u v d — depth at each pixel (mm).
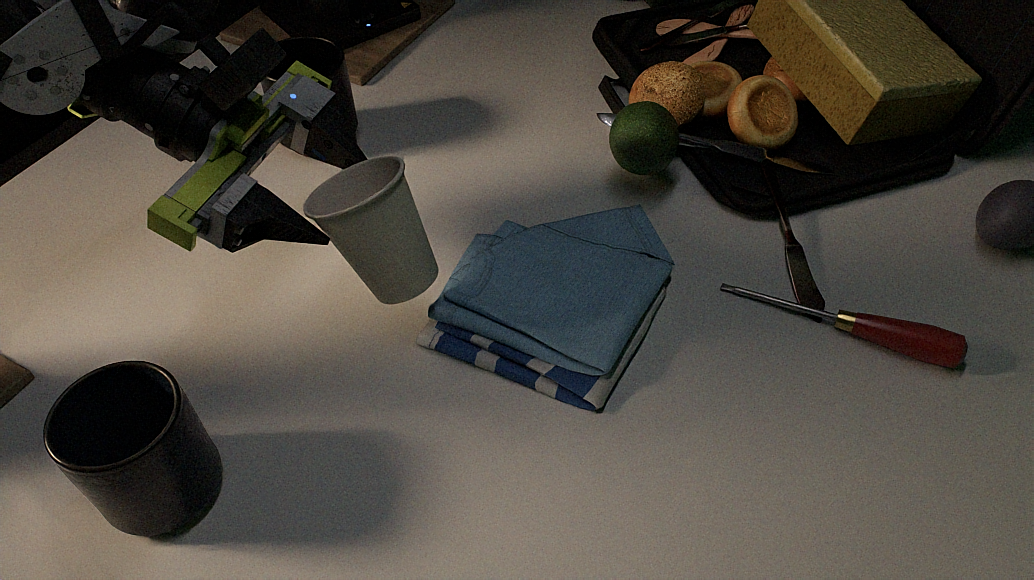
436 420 578
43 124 1900
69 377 602
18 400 588
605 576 502
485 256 667
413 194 741
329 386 597
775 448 563
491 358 603
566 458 557
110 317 641
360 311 646
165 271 675
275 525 523
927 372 608
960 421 579
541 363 597
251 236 545
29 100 492
